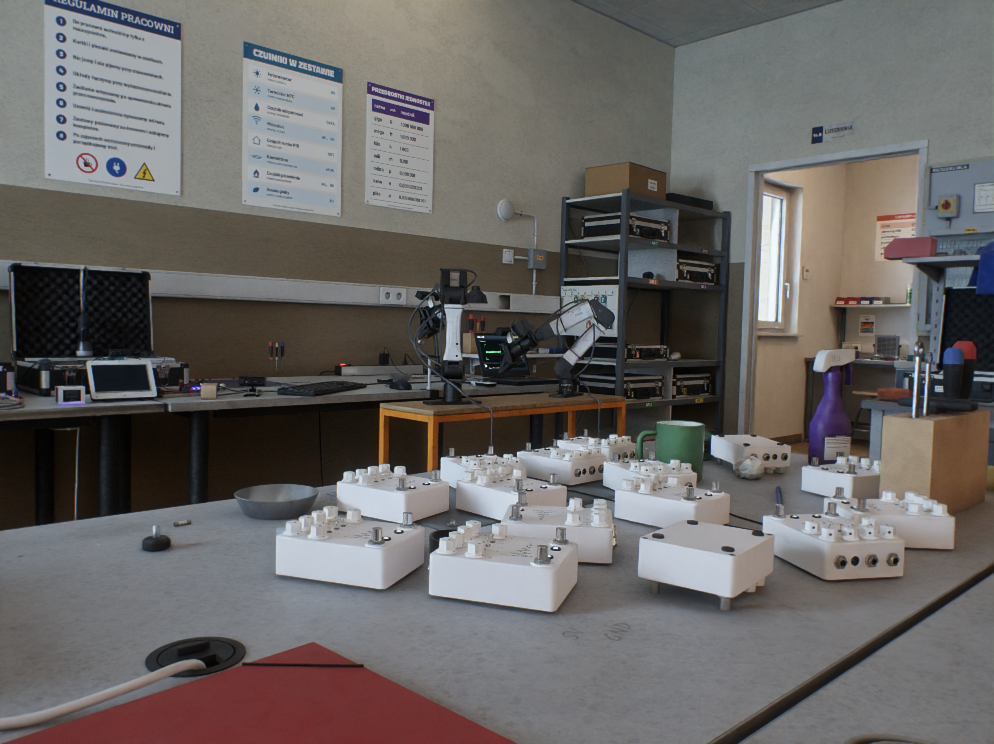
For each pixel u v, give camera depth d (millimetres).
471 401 2644
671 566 726
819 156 4831
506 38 4472
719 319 5301
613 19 5099
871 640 648
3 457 2879
